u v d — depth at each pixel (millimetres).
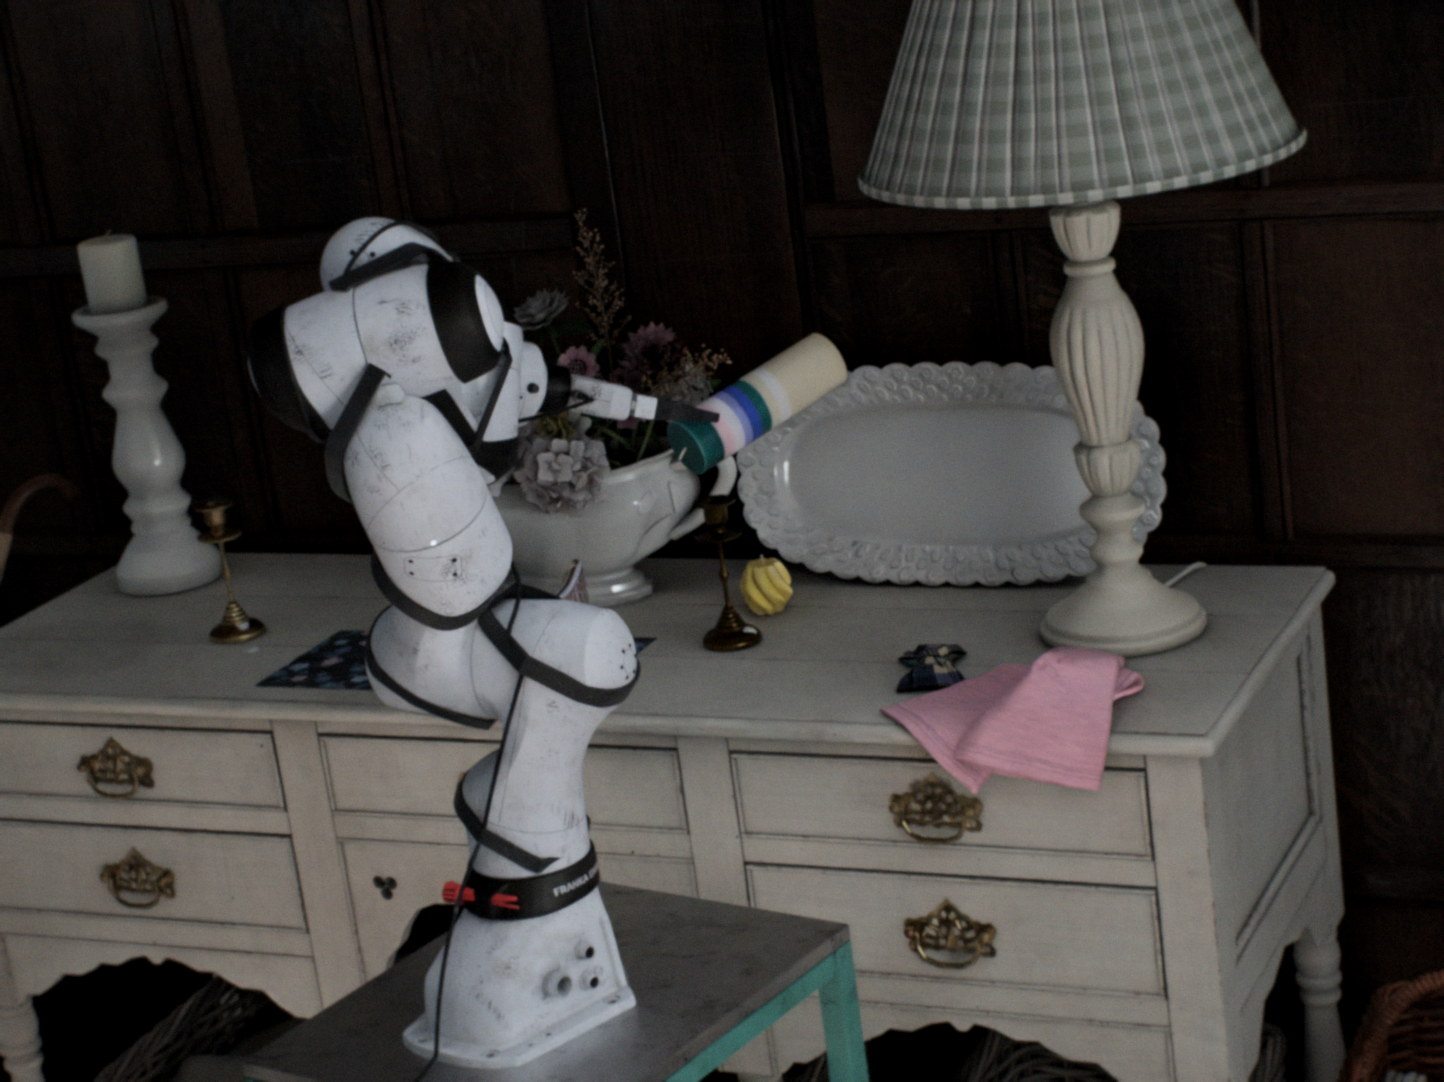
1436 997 3284
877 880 2994
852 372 3447
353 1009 2767
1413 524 3231
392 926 3274
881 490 3341
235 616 3449
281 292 3742
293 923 3330
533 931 2653
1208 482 3312
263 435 3825
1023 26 2762
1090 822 2873
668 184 3462
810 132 3373
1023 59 2760
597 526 3321
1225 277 3226
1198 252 3231
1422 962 3389
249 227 3731
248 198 3718
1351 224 3151
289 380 2473
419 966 2841
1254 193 3173
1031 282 3321
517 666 2579
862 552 3341
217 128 3702
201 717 3289
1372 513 3246
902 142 2854
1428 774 3313
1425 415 3187
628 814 3095
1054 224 2947
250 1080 2694
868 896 3005
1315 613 3203
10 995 3545
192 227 3759
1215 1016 2884
